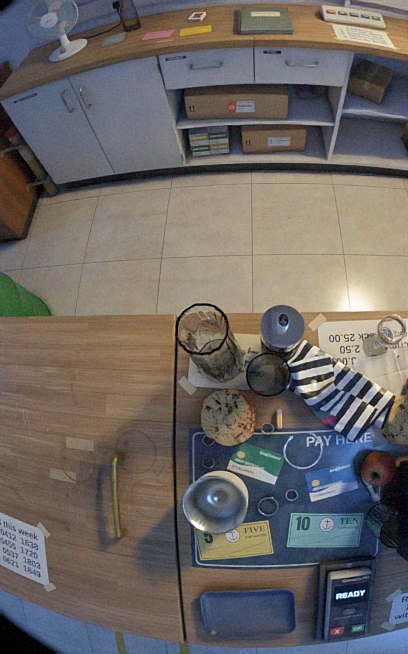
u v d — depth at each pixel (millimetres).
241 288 1657
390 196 1819
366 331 631
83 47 1081
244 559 504
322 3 1137
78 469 558
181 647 1072
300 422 584
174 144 1592
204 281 1673
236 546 512
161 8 1145
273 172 1878
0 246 1801
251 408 552
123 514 531
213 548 511
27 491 537
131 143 1552
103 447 572
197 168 1854
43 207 1873
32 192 1786
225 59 1118
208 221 1781
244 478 554
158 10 1154
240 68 1166
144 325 645
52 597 454
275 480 551
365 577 443
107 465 562
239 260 1704
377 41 1022
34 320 654
